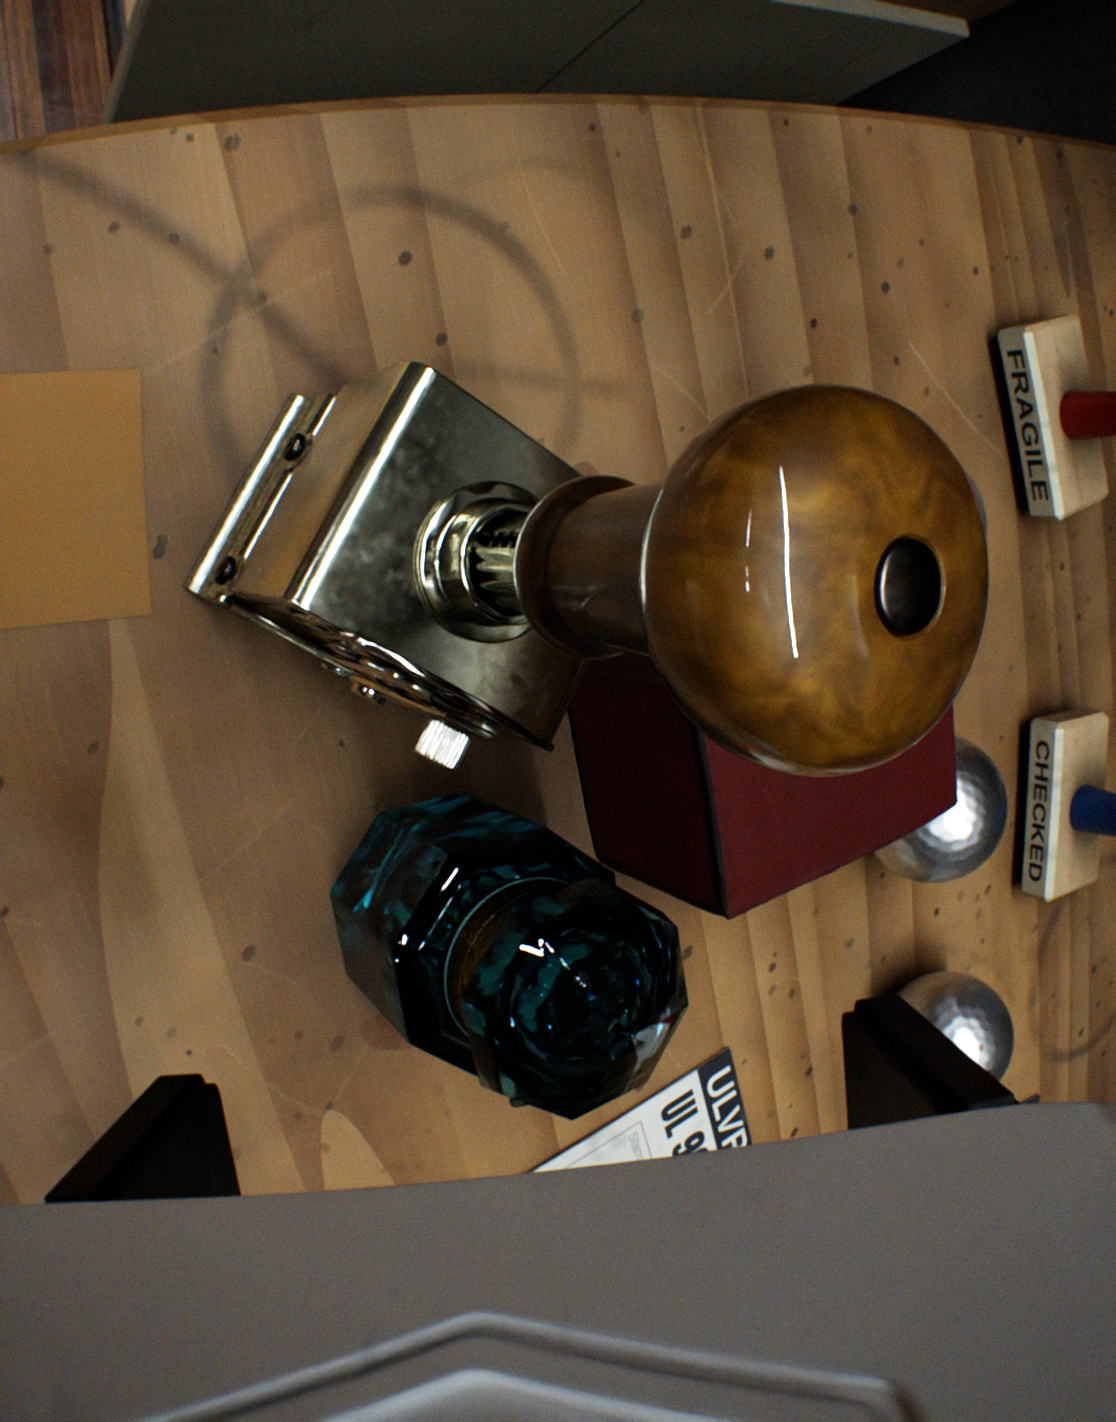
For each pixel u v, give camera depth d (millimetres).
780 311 274
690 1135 297
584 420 248
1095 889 394
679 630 100
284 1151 234
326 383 215
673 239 254
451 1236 60
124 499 198
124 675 203
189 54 439
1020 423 319
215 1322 51
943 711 110
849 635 97
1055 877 346
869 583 98
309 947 231
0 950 196
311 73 501
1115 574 372
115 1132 109
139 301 193
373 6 445
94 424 192
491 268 230
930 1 572
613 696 237
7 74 867
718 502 96
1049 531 347
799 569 95
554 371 242
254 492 208
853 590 97
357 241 214
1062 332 311
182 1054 219
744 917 297
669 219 252
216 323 201
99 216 185
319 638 223
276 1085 231
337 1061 238
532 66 563
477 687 177
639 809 242
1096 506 360
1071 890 354
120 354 193
